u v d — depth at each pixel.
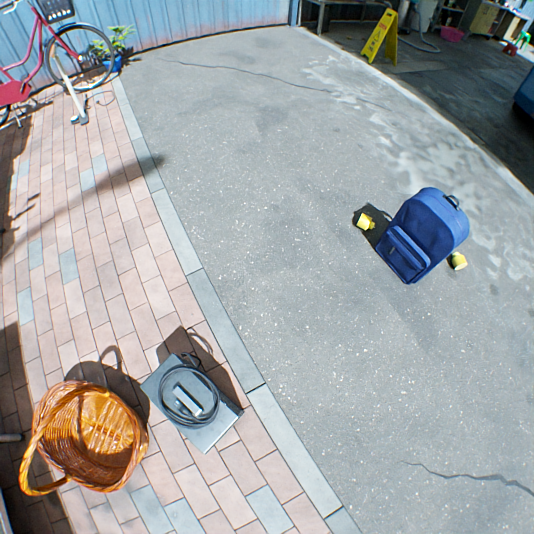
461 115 2.261
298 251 1.384
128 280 1.257
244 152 1.720
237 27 2.915
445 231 0.987
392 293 1.299
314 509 0.837
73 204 1.466
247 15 2.832
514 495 0.816
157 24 2.420
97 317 1.155
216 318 1.198
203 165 1.647
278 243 1.400
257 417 1.010
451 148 1.939
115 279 1.254
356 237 1.444
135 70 2.346
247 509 0.828
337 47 2.813
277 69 2.366
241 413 0.881
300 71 2.371
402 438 0.976
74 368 1.031
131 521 0.756
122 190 1.528
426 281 1.340
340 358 1.141
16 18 1.567
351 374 1.108
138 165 1.635
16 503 0.705
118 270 1.278
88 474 0.750
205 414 0.748
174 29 2.568
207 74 2.271
